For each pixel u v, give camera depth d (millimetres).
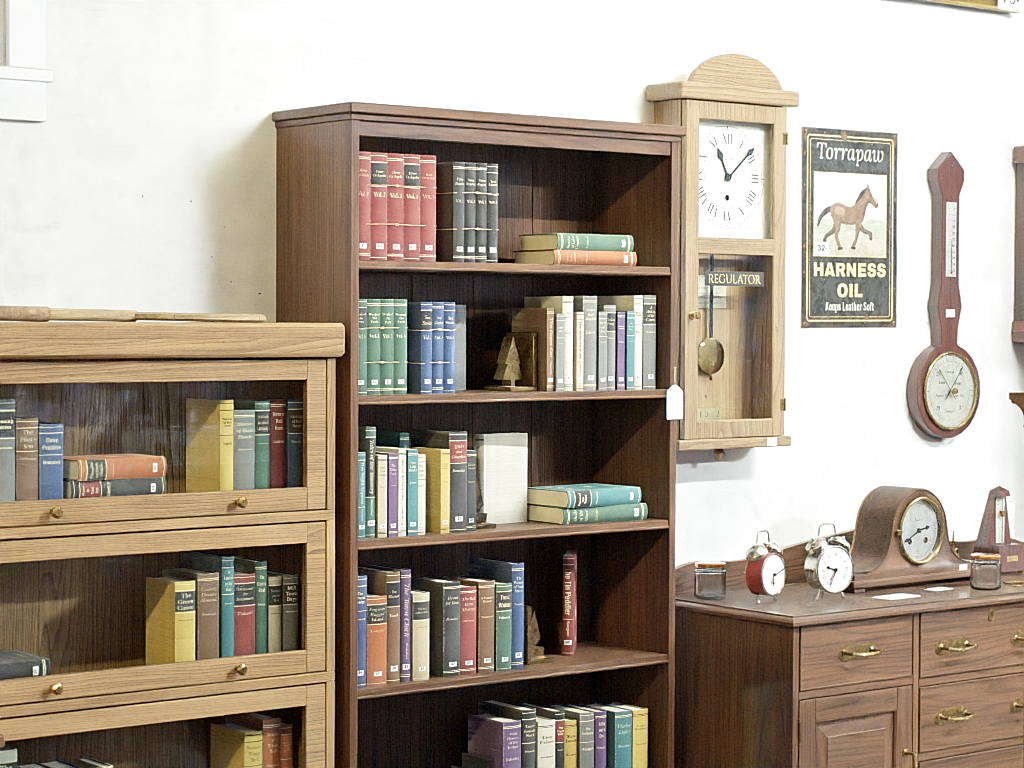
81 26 4611
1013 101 6385
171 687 4438
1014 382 6418
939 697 5398
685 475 5657
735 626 5240
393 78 5086
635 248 5316
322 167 4756
